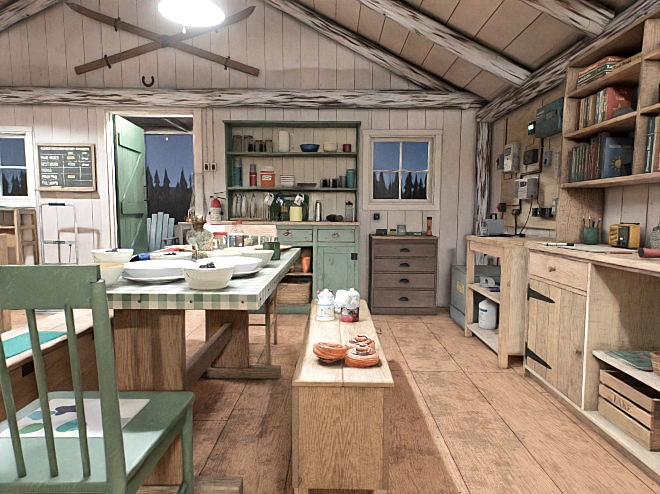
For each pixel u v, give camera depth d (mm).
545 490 1613
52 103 4472
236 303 1245
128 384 1496
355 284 4255
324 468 1439
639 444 1789
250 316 4186
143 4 4456
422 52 4040
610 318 2039
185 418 1274
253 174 4473
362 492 1583
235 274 1505
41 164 4597
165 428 1092
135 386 1496
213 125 4547
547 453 1856
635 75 2155
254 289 1306
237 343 2627
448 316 4238
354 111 4513
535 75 3195
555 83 3036
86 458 887
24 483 882
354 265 4241
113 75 4520
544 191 3278
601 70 2279
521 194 3491
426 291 4260
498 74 3429
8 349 1711
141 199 5437
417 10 3404
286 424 2075
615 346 2049
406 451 1852
